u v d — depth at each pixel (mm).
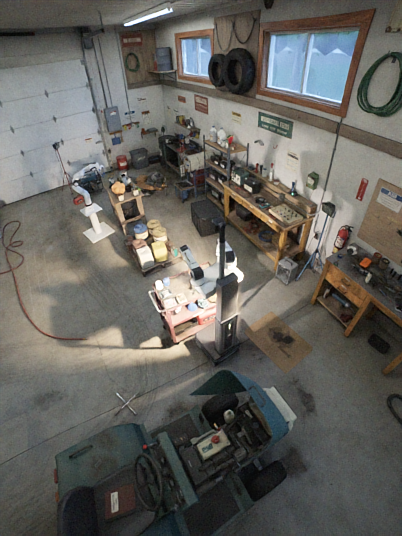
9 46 4859
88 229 5400
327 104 2955
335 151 3135
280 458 2346
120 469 1737
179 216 5589
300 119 3373
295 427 2554
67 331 3581
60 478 1811
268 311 3715
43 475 2292
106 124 6778
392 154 2479
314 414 2634
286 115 3560
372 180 2832
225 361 3192
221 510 1837
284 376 2994
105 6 3291
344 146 2991
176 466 1614
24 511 2117
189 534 1750
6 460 2390
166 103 7051
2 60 4915
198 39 4833
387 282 2818
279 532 1953
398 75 2191
